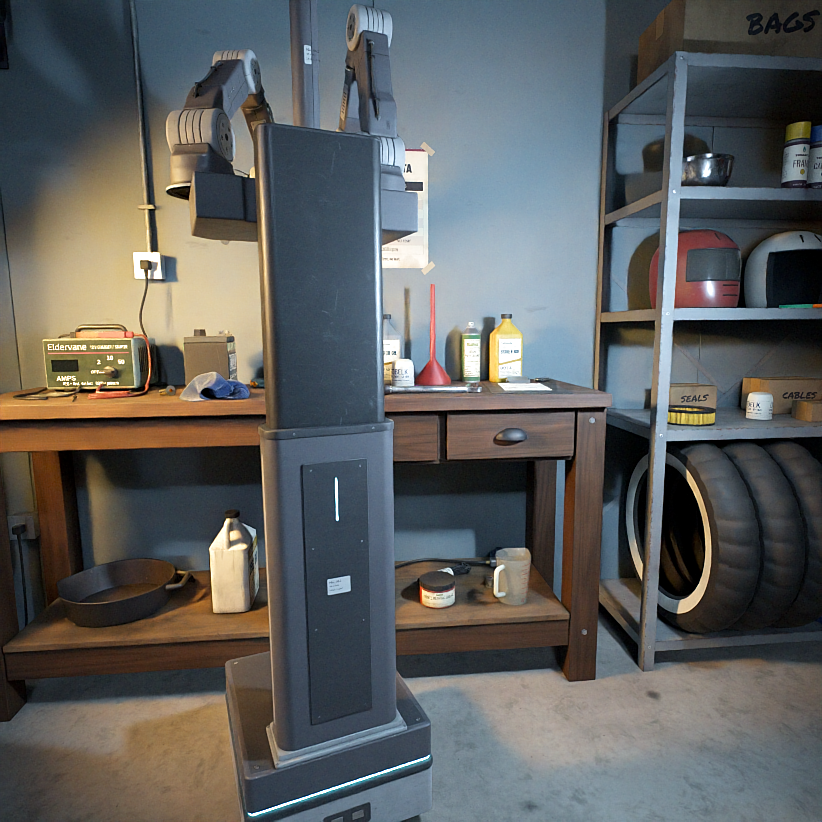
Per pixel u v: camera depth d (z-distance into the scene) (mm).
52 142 1845
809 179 1747
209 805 1314
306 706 1118
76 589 1820
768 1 1635
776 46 1654
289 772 1106
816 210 1954
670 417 1809
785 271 1996
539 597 1833
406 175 1969
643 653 1804
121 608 1662
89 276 1914
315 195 1013
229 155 1161
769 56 1580
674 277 1639
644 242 2087
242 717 1247
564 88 1982
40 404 1468
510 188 2011
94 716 1621
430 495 2142
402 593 1868
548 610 1748
